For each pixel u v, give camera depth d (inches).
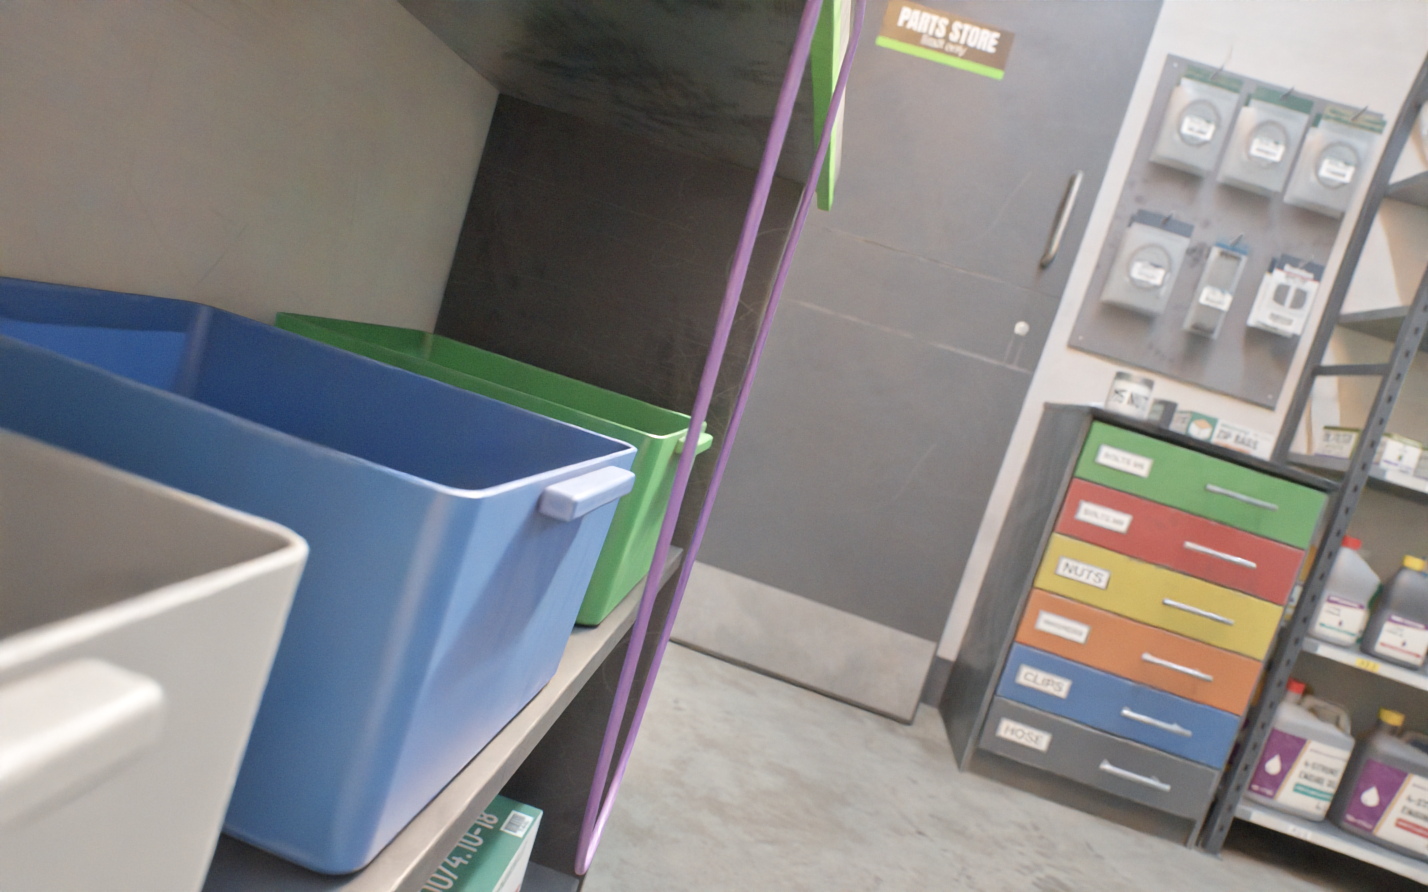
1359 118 85.42
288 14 25.21
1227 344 91.68
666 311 39.23
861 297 86.88
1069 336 93.57
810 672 90.10
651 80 29.80
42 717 4.85
